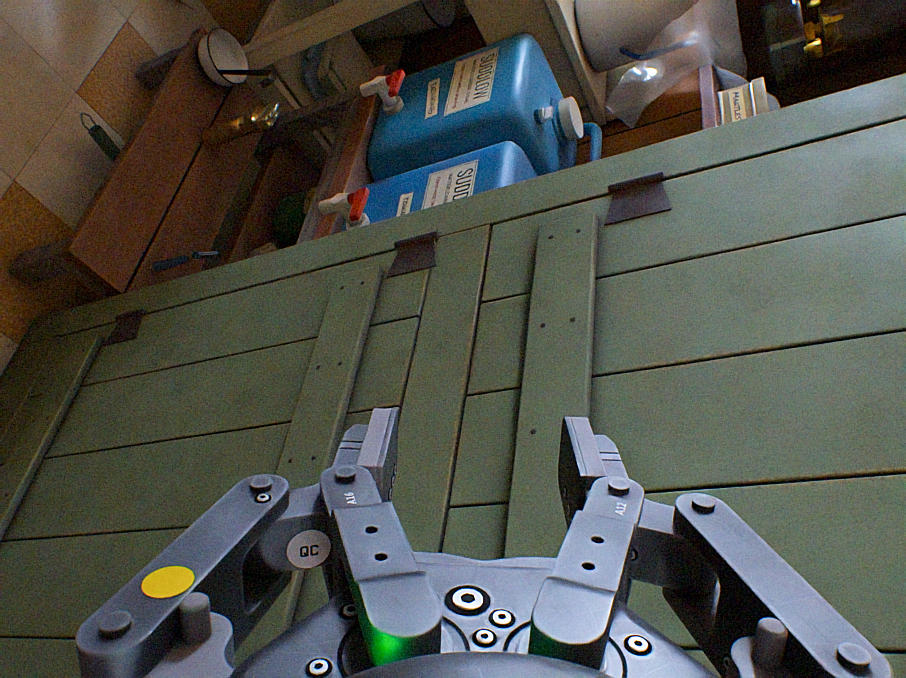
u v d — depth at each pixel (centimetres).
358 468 17.6
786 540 47.1
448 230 81.8
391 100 129.0
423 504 61.7
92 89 135.0
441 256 79.7
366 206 117.0
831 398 51.1
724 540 15.4
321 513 16.6
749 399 53.8
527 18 133.9
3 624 77.6
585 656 11.4
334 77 159.1
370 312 78.9
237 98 144.7
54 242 113.2
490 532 57.2
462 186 108.1
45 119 125.4
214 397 83.7
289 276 91.3
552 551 52.6
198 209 130.5
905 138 60.8
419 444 65.7
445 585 13.8
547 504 55.0
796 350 54.3
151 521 76.3
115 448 87.2
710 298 60.5
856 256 56.6
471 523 58.5
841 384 51.3
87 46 135.5
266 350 84.3
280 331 85.2
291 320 85.5
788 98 128.6
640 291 64.3
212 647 12.9
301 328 83.7
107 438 88.7
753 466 50.8
